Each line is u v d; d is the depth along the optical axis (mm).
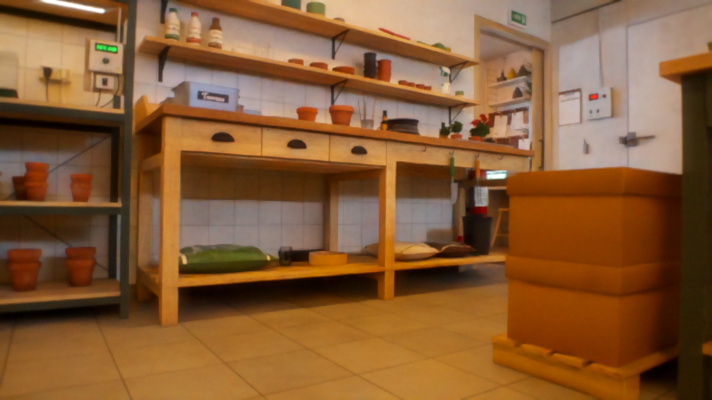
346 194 3159
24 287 1915
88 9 2139
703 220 1159
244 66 2691
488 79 6747
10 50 2109
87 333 1752
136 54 2425
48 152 2201
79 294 1896
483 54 6496
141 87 2439
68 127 2229
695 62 1144
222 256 2164
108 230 2350
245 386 1284
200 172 2614
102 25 2311
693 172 1180
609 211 1229
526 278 1434
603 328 1236
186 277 2049
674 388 1281
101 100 2331
